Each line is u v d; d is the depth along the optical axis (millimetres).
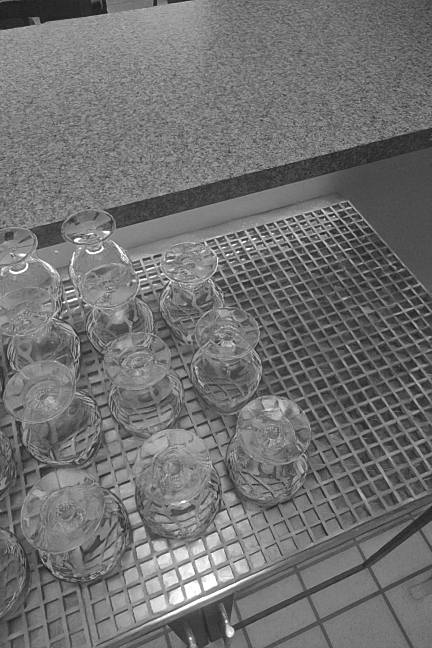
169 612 524
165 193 777
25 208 754
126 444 648
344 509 586
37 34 1130
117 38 1117
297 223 897
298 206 945
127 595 530
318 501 592
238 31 1140
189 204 812
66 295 807
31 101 948
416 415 674
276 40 1111
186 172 810
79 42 1105
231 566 548
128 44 1099
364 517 591
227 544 562
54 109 930
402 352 738
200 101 948
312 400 688
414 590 1339
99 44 1099
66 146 855
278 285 807
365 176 972
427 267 1356
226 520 589
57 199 767
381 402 680
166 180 797
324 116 915
